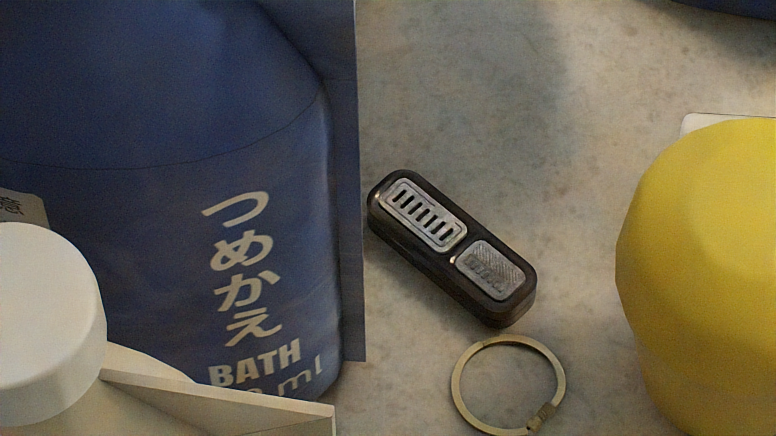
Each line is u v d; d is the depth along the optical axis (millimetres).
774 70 681
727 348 544
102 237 517
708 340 545
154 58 472
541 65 682
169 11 469
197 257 528
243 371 582
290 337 577
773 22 690
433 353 632
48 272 398
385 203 644
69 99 478
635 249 556
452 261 635
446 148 667
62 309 394
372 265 647
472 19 691
